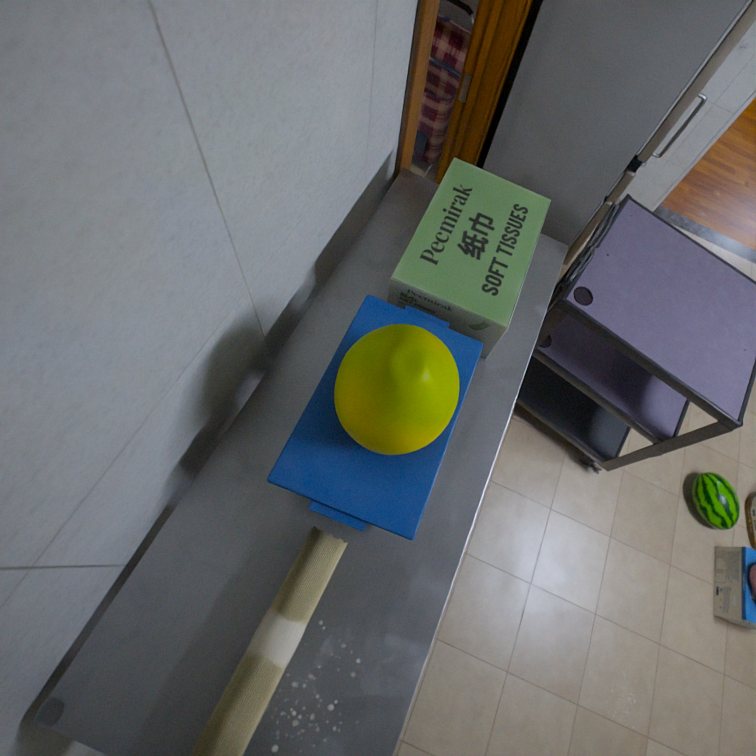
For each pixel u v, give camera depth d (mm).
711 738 1978
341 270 879
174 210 399
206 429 672
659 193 3205
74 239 316
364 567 670
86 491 458
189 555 631
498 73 2002
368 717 596
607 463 2208
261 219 552
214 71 371
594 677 1984
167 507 663
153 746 542
